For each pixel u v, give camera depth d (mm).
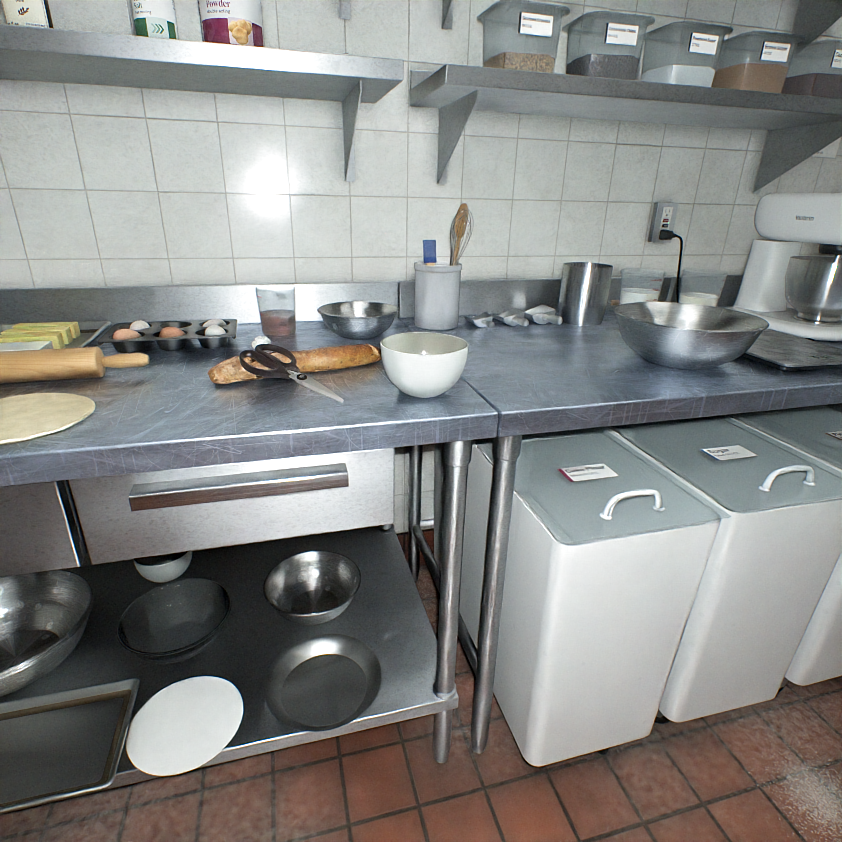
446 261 1399
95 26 1100
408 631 1307
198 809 1123
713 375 1052
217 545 814
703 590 1064
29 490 708
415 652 1248
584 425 900
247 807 1129
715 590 1049
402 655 1239
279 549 1598
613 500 917
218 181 1265
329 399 884
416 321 1382
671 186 1577
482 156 1402
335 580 1442
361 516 863
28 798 928
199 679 1165
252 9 1021
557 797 1161
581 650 987
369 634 1296
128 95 1158
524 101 1209
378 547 1618
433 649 1257
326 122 1277
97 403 846
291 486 771
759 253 1482
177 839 1071
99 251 1256
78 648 1238
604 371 1061
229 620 1329
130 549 779
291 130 1264
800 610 1146
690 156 1556
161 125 1194
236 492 752
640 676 1073
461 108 1180
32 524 727
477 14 1273
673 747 1273
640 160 1520
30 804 900
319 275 1410
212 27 1011
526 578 1011
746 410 986
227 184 1273
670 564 955
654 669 1077
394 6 1223
